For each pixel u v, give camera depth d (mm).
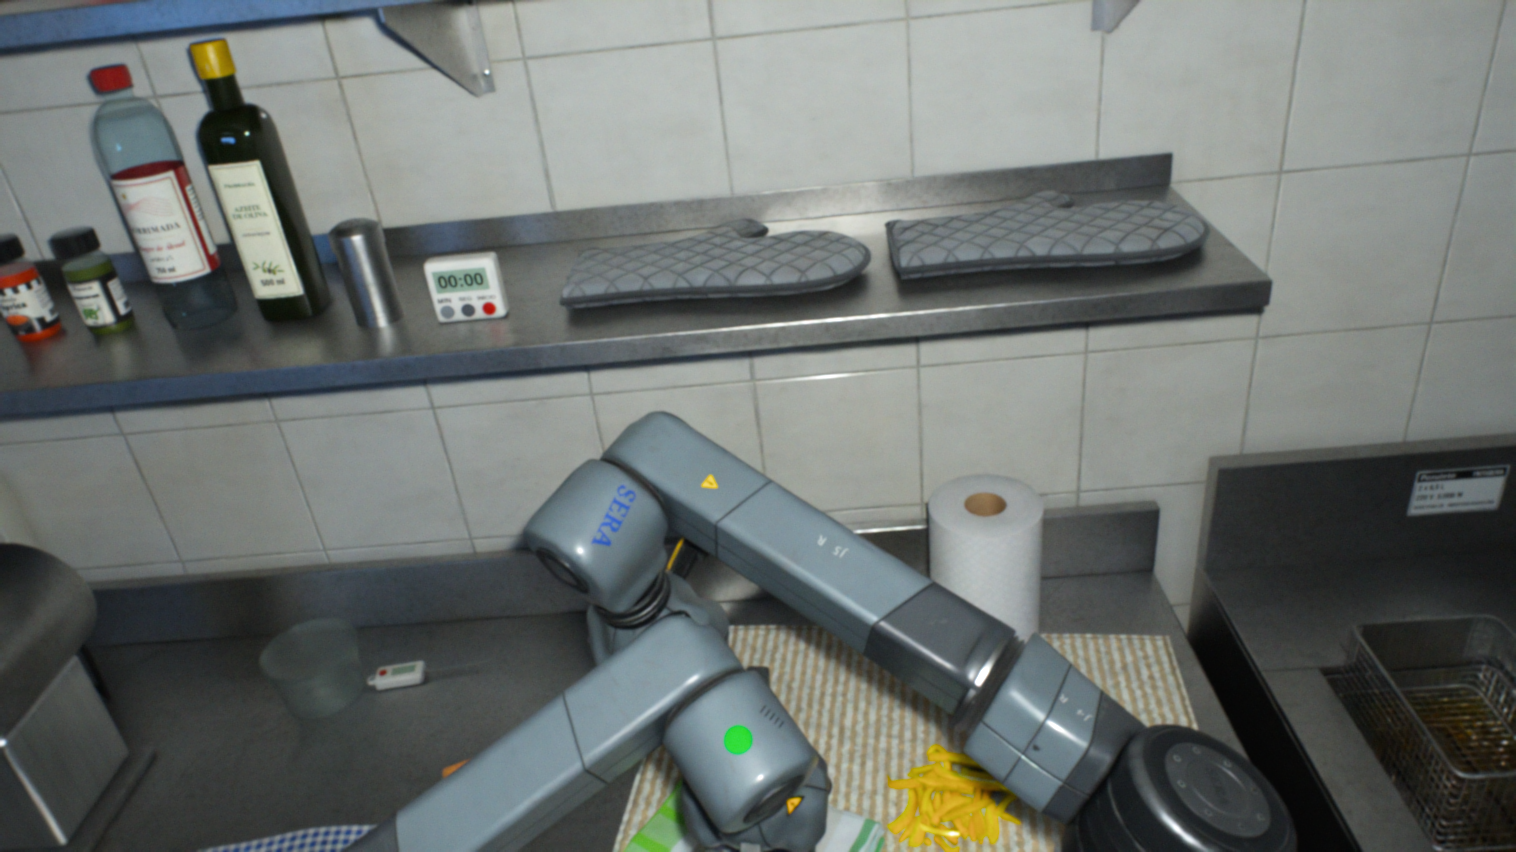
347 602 1448
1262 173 1165
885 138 1150
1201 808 601
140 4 825
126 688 1410
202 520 1408
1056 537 1383
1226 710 1354
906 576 717
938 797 1104
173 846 1171
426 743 1268
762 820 753
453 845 663
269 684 1388
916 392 1303
